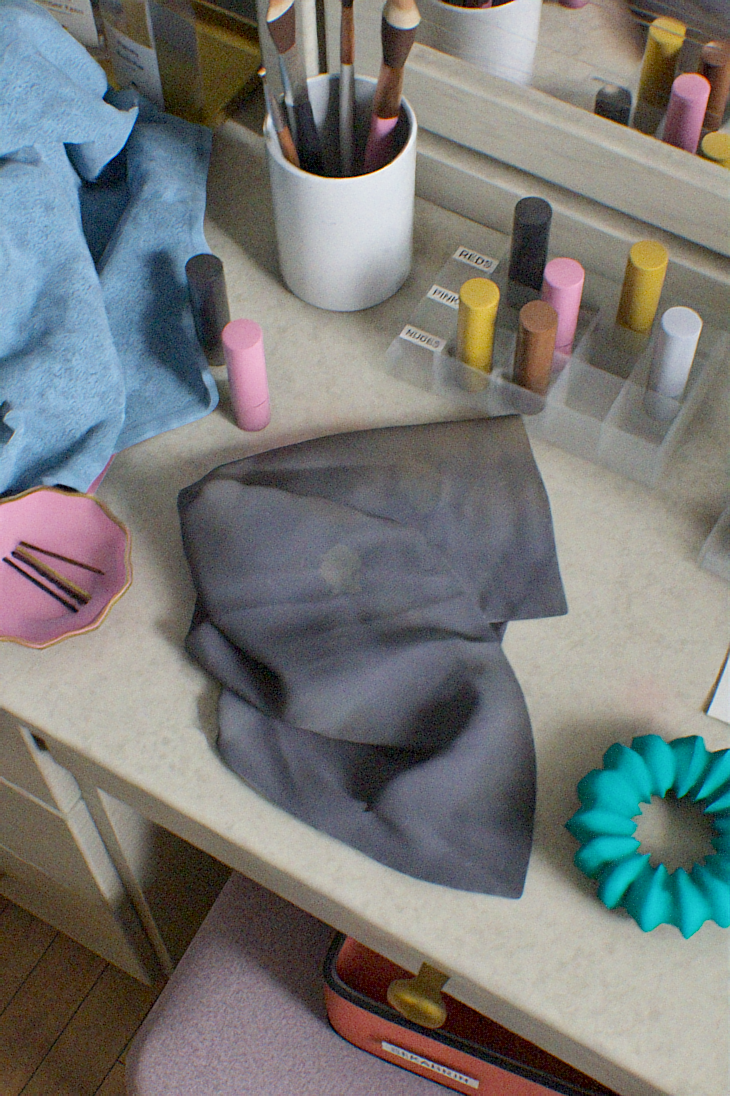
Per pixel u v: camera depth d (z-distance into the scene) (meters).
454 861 0.720
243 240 0.909
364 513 0.782
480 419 0.826
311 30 0.856
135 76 0.926
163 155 0.872
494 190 0.881
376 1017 0.895
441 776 0.723
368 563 0.770
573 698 0.762
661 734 0.752
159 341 0.861
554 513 0.814
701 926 0.705
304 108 0.811
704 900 0.686
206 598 0.767
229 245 0.907
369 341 0.871
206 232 0.912
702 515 0.812
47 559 0.799
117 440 0.833
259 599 0.762
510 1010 0.702
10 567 0.797
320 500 0.776
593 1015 0.686
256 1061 0.980
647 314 0.828
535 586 0.791
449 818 0.724
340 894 0.715
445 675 0.744
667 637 0.777
